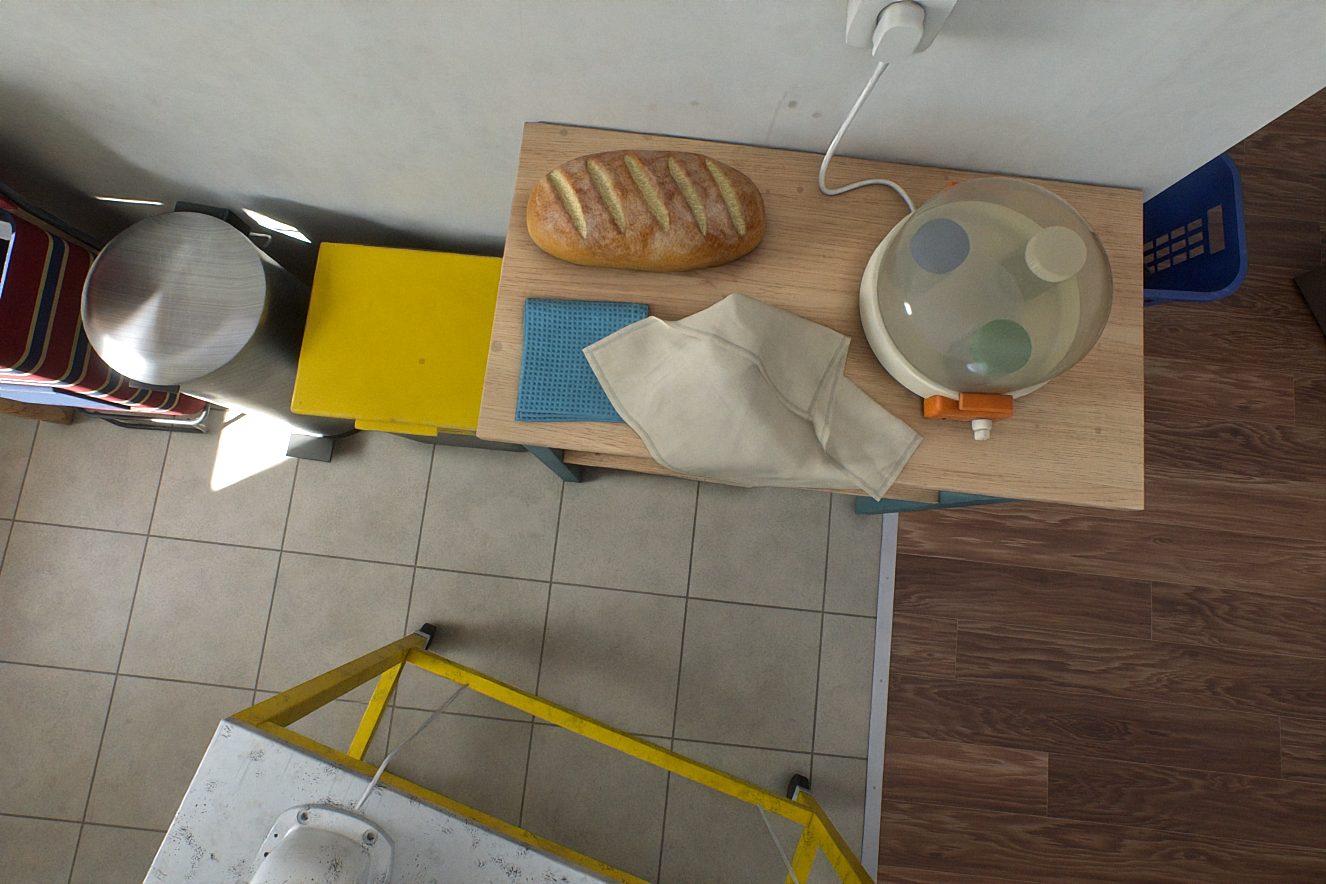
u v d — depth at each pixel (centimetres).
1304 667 158.9
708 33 67.3
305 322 121.2
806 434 78.4
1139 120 72.7
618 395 78.3
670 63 72.2
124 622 157.2
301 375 110.6
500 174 99.6
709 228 74.4
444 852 76.2
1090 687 157.6
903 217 83.1
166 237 106.2
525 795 152.5
